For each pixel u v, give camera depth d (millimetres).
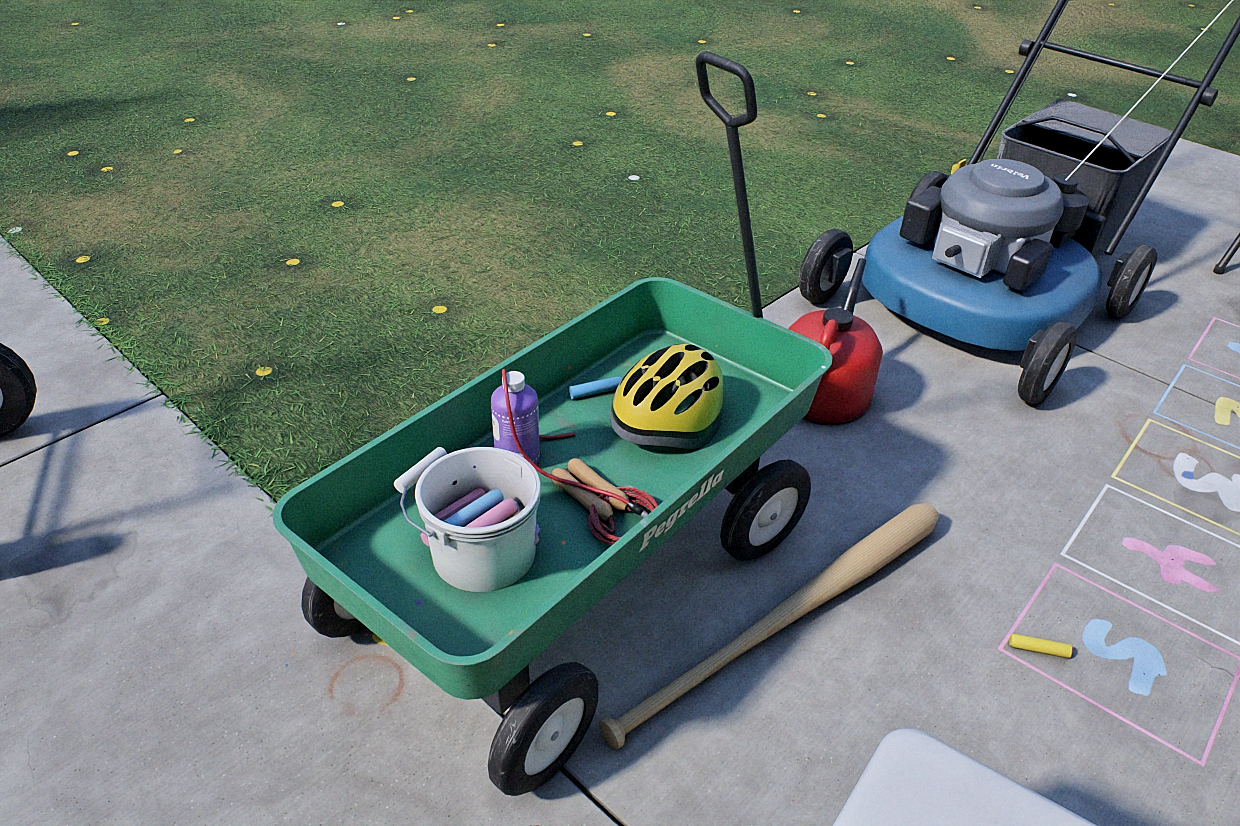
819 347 1610
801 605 1550
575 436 1571
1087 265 2249
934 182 2555
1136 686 1483
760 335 1683
